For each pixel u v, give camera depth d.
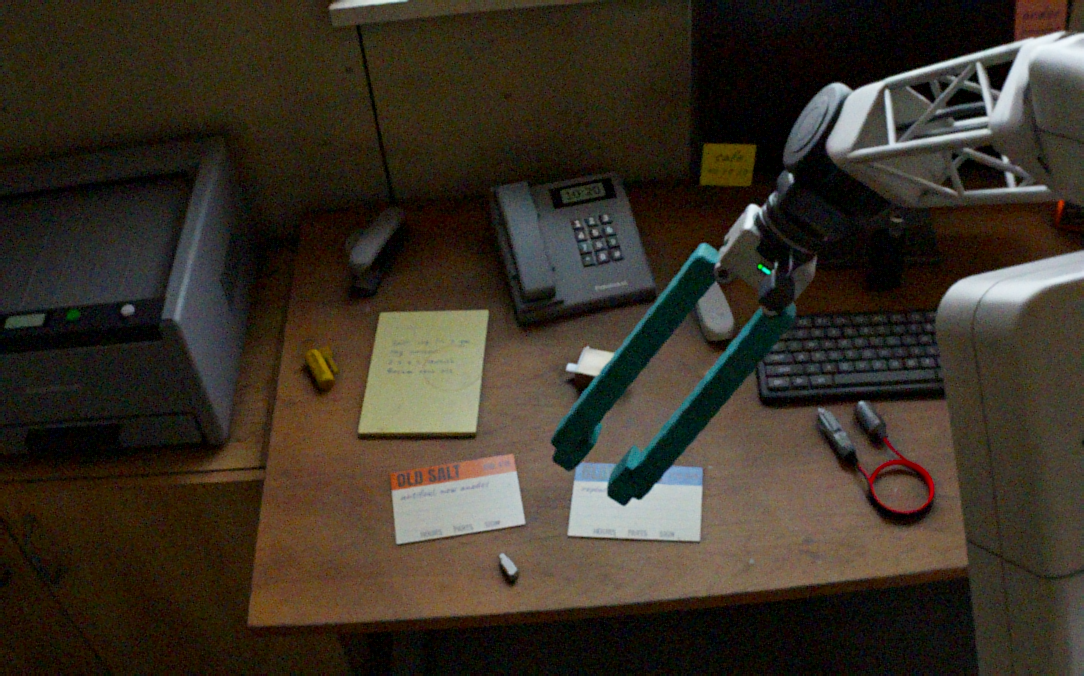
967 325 0.444
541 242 1.583
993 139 0.673
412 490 1.407
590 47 1.611
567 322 1.584
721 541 1.321
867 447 1.394
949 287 1.570
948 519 1.309
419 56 1.612
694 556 1.311
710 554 1.310
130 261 1.518
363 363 1.562
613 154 1.745
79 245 1.553
